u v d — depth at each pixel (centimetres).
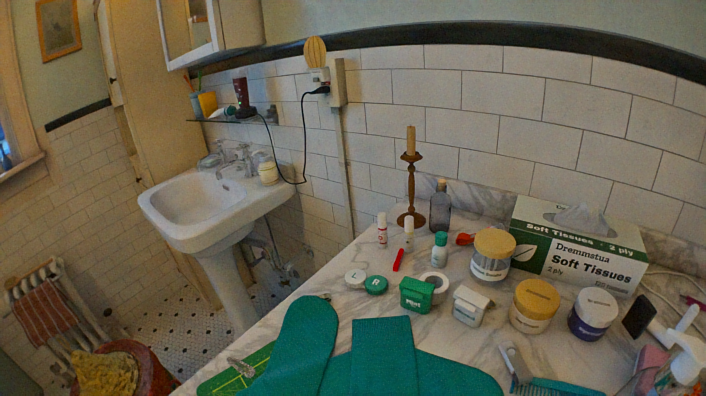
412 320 36.5
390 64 55.3
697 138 25.3
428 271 44.3
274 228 118.3
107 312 112.5
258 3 67.4
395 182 69.1
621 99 32.6
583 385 23.7
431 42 47.9
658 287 31.7
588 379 24.1
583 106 37.3
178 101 105.3
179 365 114.9
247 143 91.8
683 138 27.3
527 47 38.6
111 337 118.8
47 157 84.9
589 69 34.0
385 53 54.7
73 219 102.1
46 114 80.1
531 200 45.6
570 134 40.7
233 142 108.1
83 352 53.3
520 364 27.0
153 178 104.9
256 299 154.6
